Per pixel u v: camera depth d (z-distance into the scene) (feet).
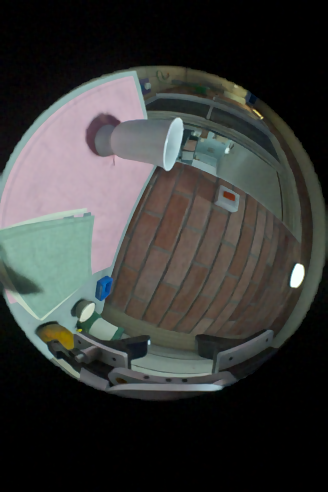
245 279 1.061
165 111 1.817
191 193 1.228
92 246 0.674
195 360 0.743
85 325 0.555
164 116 2.017
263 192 3.609
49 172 0.191
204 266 1.157
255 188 4.433
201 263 1.162
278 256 0.984
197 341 0.191
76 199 0.399
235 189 1.167
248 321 0.945
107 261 0.981
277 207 2.501
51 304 0.284
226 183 1.191
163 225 1.233
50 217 0.277
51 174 0.205
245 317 0.967
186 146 6.878
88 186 0.441
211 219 1.184
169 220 1.231
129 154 0.348
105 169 0.494
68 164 0.259
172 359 0.782
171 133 0.349
